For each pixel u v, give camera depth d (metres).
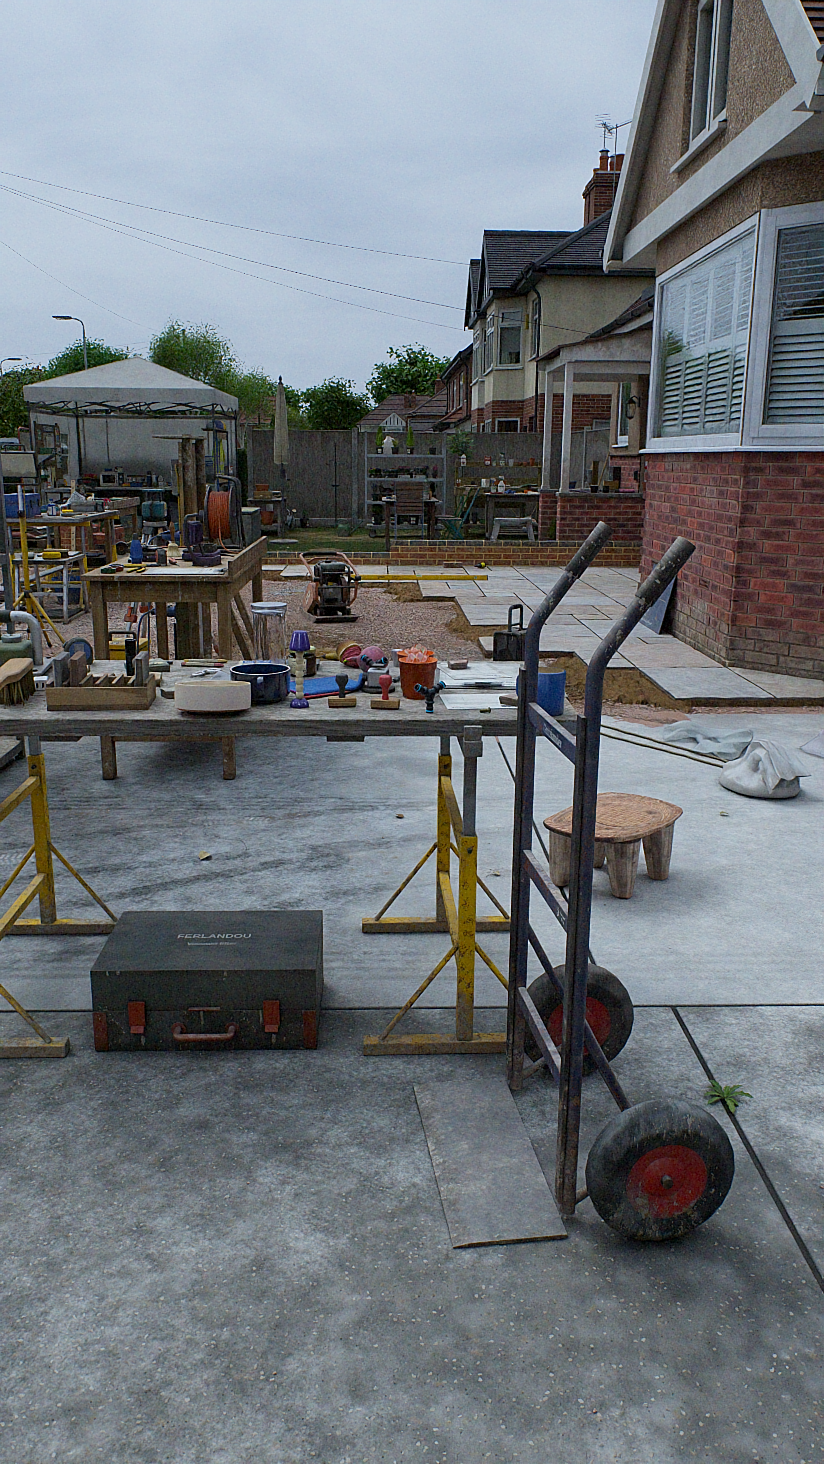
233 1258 1.843
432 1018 2.638
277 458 16.486
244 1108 2.267
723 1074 2.410
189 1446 1.492
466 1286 1.785
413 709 2.382
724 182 6.631
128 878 3.495
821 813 4.206
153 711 2.341
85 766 4.747
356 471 21.028
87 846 3.777
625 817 3.443
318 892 3.397
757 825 4.060
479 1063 2.444
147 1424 1.526
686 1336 1.688
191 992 2.448
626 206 9.095
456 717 2.312
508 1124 2.206
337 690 2.517
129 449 20.676
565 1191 1.920
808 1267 1.835
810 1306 1.750
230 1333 1.685
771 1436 1.516
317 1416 1.541
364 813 4.155
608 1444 1.501
